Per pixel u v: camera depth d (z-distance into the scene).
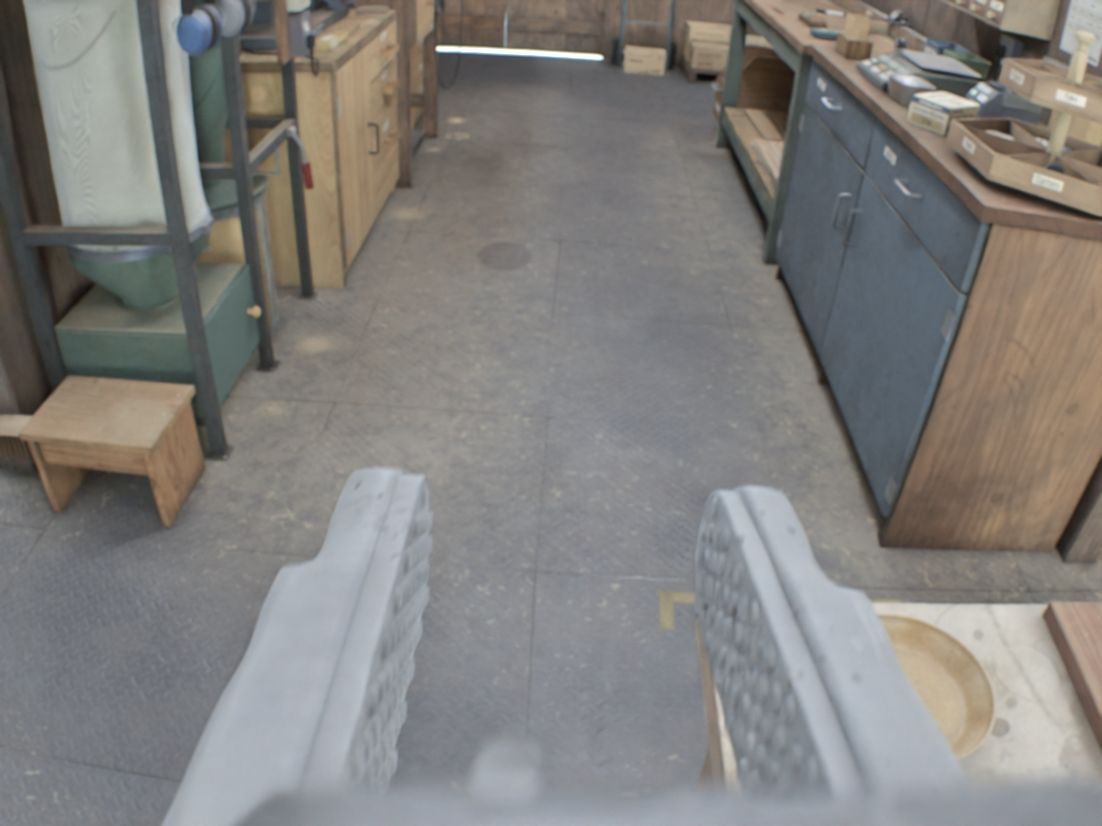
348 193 2.832
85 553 1.850
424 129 4.314
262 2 2.746
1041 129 1.804
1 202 1.751
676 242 3.452
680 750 1.558
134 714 1.519
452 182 3.861
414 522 0.109
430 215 3.531
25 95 1.836
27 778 1.369
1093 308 1.638
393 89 3.180
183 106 1.826
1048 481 1.913
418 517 0.110
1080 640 0.669
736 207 3.829
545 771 1.507
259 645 0.081
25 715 1.478
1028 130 1.822
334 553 0.097
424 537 0.123
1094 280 1.600
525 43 6.202
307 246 2.789
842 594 0.095
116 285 1.949
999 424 1.819
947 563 2.007
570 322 2.854
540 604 1.842
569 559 1.959
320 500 2.065
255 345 2.423
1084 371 1.729
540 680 1.676
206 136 2.283
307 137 2.642
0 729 1.443
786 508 0.116
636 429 2.385
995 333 1.684
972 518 1.984
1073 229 1.528
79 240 1.811
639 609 1.846
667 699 1.654
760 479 2.237
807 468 2.287
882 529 2.099
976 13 2.252
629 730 1.590
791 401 2.550
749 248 3.457
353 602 0.088
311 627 0.083
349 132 2.763
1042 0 2.043
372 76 3.003
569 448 2.297
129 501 2.007
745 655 0.099
